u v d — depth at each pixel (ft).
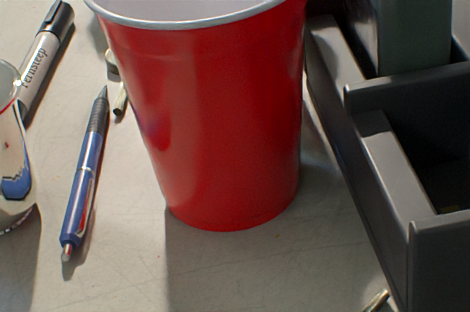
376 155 1.187
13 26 1.941
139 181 1.466
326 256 1.281
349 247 1.290
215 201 1.296
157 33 1.091
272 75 1.175
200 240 1.338
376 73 1.314
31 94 1.659
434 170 1.342
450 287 1.071
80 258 1.337
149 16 1.341
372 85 1.246
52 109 1.665
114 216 1.404
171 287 1.268
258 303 1.225
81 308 1.256
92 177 1.455
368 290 1.221
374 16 1.259
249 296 1.237
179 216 1.370
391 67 1.278
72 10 1.898
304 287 1.239
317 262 1.274
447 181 1.319
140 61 1.146
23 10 1.995
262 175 1.280
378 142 1.208
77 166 1.471
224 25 1.078
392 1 1.210
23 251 1.364
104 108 1.601
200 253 1.316
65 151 1.556
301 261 1.279
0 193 1.335
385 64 1.281
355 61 1.373
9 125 1.306
